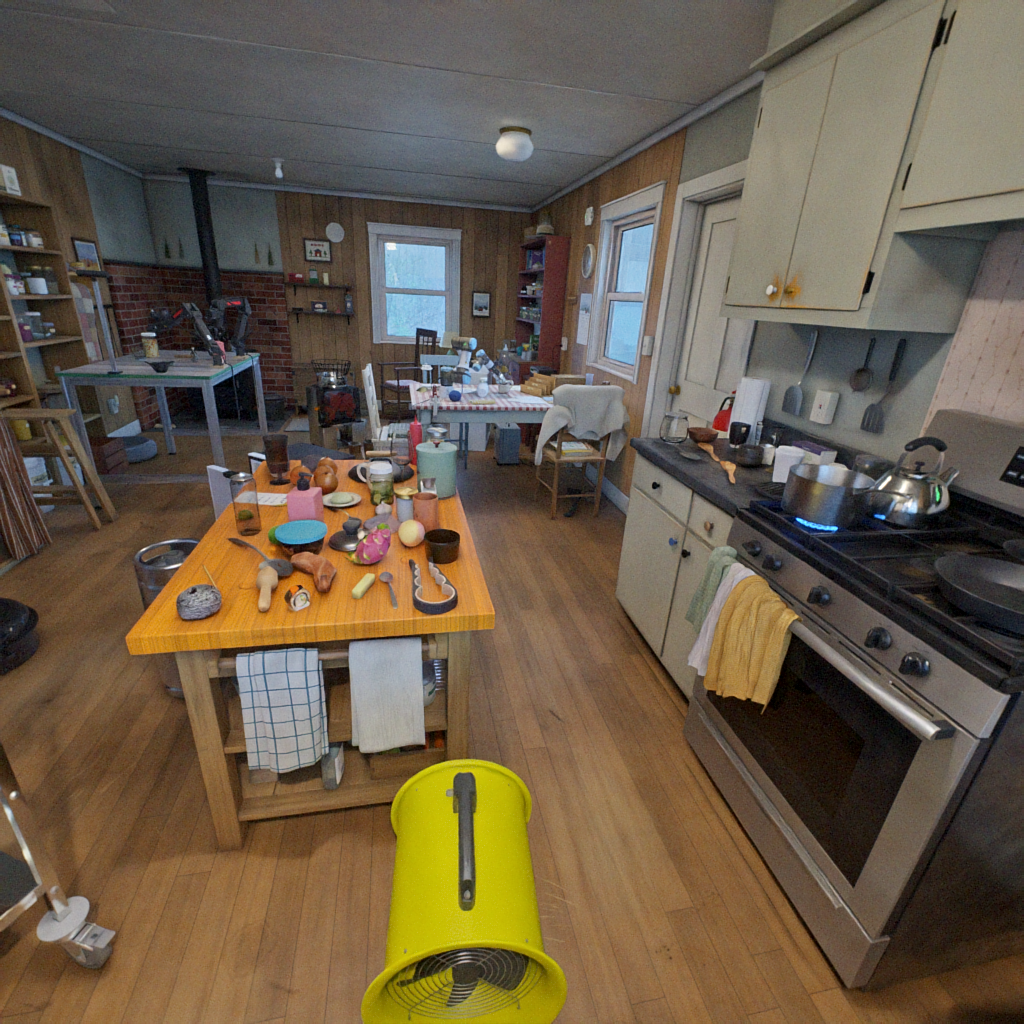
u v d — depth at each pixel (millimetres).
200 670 1220
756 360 2445
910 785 1014
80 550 2967
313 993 1165
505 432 4737
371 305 6332
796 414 2163
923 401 1671
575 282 4866
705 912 1363
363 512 1713
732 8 1872
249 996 1154
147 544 3075
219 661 1157
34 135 3838
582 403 3349
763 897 1405
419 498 1595
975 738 900
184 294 5877
